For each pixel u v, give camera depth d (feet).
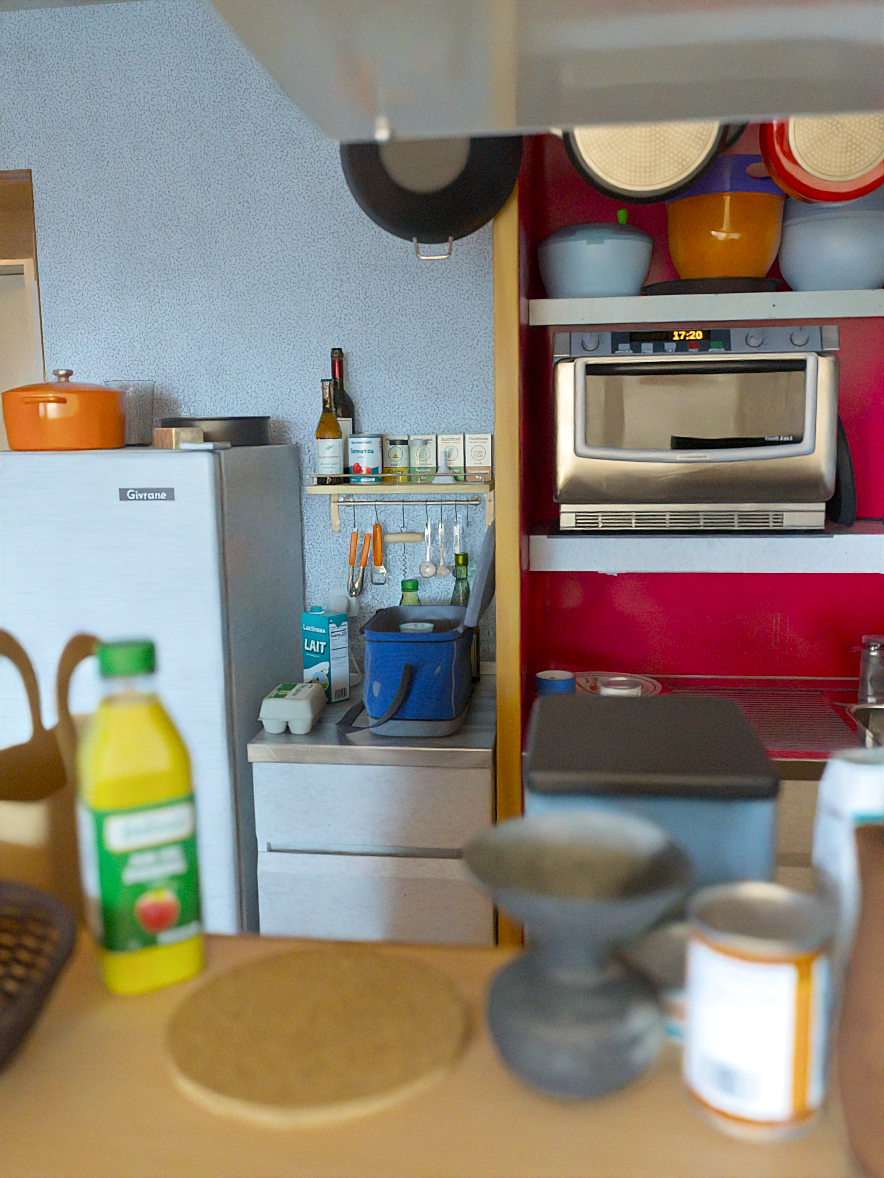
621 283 7.068
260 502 7.185
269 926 6.833
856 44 2.120
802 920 1.897
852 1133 1.624
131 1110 1.947
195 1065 2.027
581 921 1.777
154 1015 2.264
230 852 6.622
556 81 2.327
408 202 5.513
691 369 6.279
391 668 6.541
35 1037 2.187
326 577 8.384
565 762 2.666
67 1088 2.015
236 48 7.846
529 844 2.105
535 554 7.032
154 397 8.339
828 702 7.433
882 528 7.106
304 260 8.023
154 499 6.309
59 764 3.516
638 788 2.574
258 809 6.717
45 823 2.729
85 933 2.640
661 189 5.410
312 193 7.938
